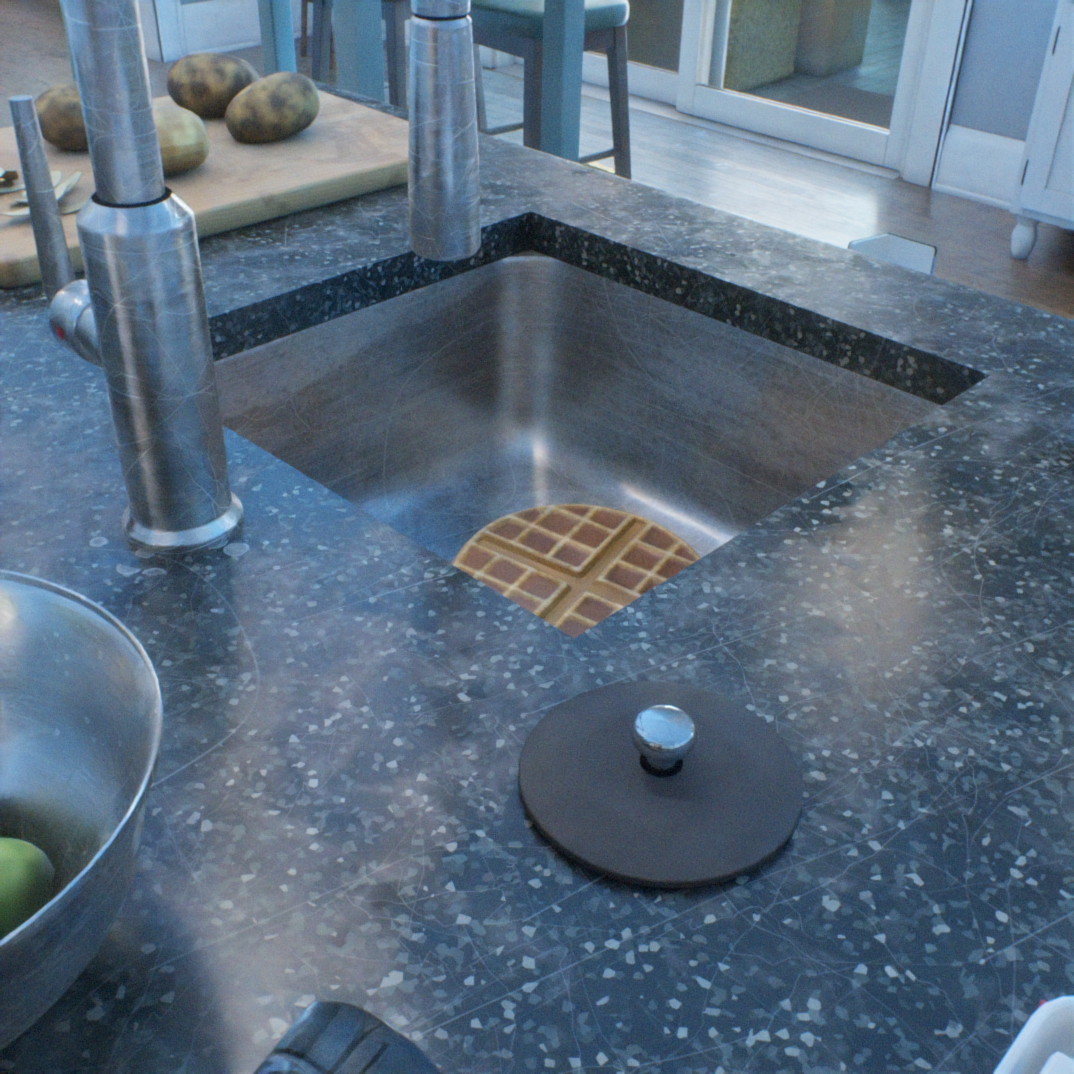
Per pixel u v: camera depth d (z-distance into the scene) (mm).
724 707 497
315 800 461
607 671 523
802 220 3609
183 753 480
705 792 454
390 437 961
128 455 568
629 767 463
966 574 585
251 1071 371
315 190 961
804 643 541
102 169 503
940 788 471
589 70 4750
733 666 527
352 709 501
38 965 323
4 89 4589
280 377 865
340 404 913
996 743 492
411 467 988
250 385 849
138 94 491
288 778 470
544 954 407
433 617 551
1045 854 445
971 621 555
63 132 986
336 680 516
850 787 471
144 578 571
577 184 1026
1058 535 613
